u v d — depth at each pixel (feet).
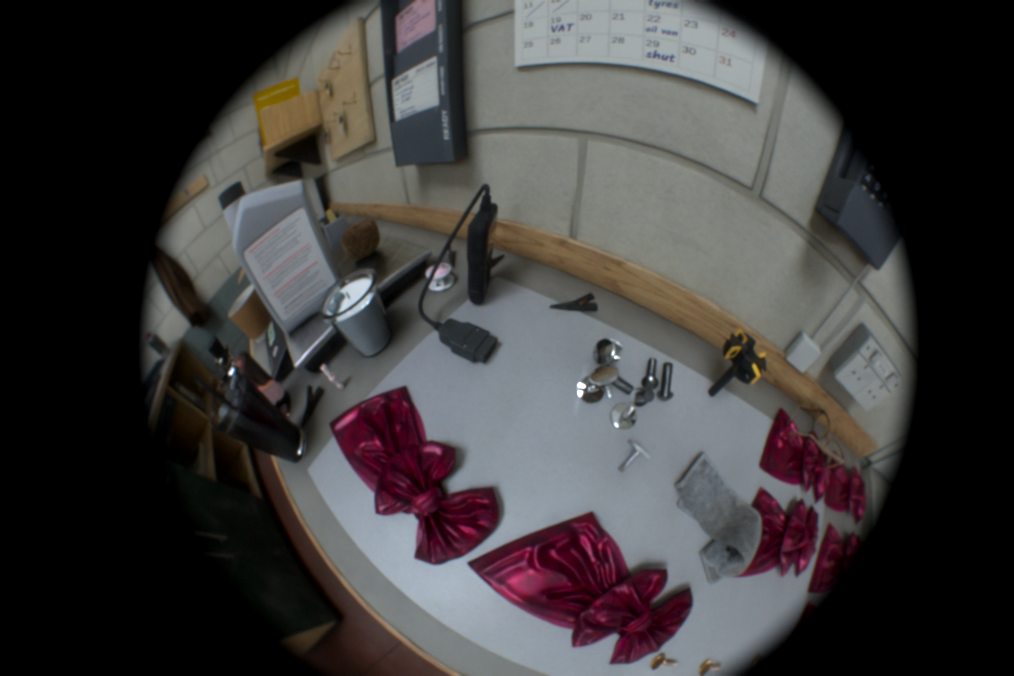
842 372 0.398
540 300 1.151
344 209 2.348
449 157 0.959
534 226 1.256
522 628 0.354
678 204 0.742
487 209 0.836
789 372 0.719
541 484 0.673
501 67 0.569
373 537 0.508
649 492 0.633
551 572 0.466
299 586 1.047
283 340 0.844
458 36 0.405
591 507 0.621
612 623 0.309
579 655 0.266
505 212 1.286
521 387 0.880
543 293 1.188
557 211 1.112
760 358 0.598
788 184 0.339
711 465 0.605
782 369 0.748
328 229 1.597
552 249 1.232
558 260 1.261
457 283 1.244
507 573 0.476
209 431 1.383
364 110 0.946
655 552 0.497
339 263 1.234
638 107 0.519
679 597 0.332
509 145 0.942
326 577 1.634
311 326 0.887
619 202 0.898
